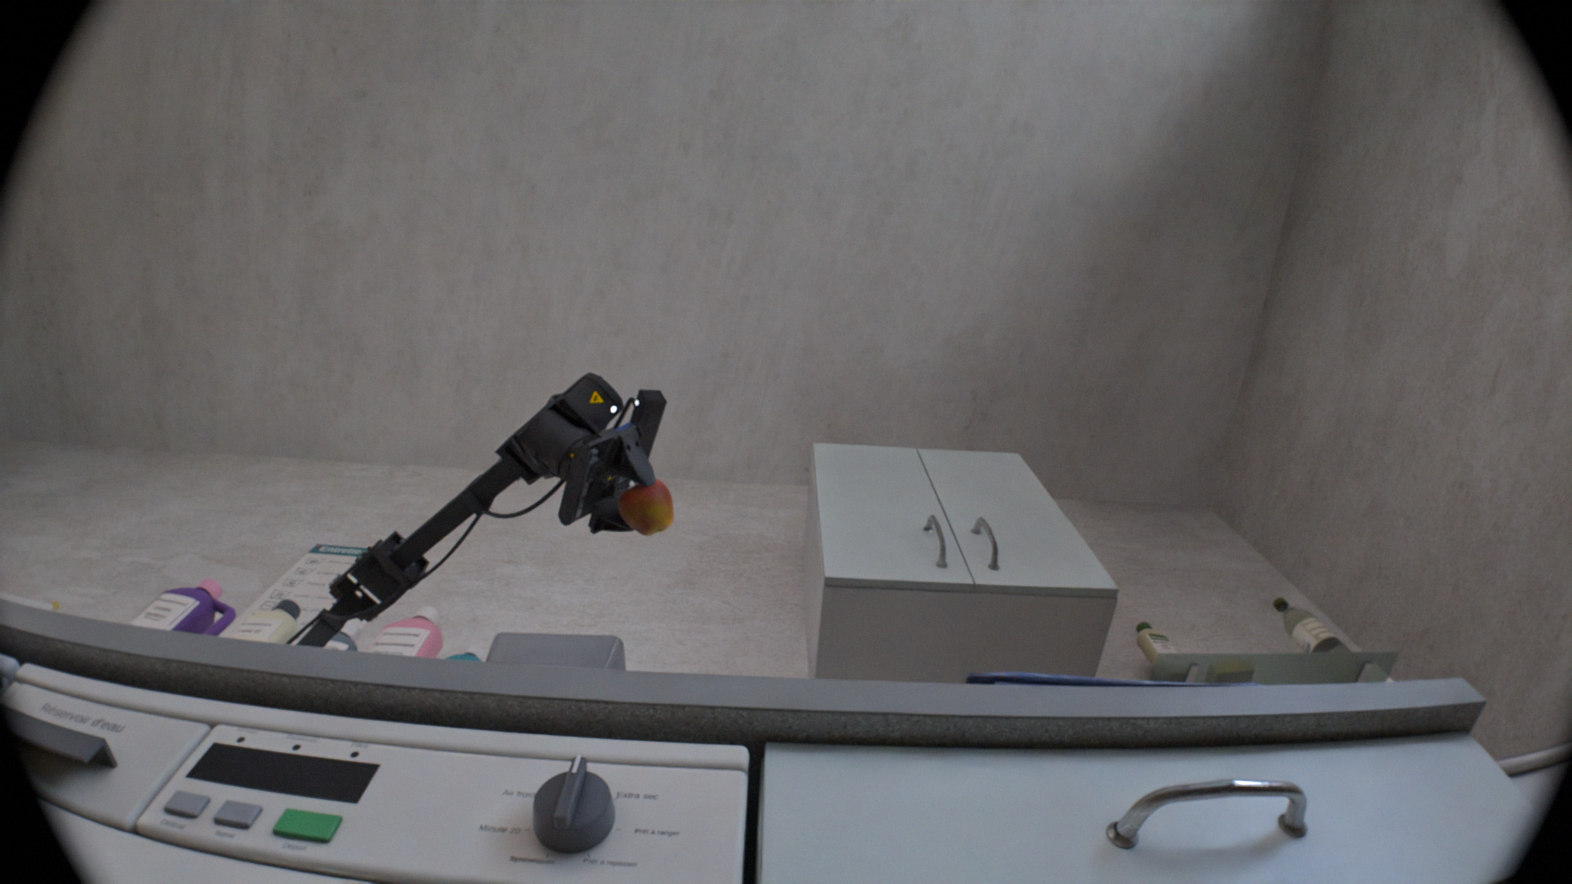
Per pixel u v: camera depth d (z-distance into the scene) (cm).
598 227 197.9
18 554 156.9
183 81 178.4
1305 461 187.2
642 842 41.2
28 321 202.8
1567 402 110.6
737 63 182.4
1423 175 146.7
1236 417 219.8
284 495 200.5
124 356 208.9
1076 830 44.9
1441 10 134.8
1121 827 44.0
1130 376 216.3
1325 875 41.1
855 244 200.6
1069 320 209.5
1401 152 153.0
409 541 101.3
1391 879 40.3
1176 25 178.5
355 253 199.1
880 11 177.9
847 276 203.9
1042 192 195.6
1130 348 212.9
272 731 46.5
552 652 114.3
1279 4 175.6
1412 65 146.9
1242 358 214.3
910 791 47.5
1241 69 182.5
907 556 128.5
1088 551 134.0
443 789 43.3
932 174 193.6
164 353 209.0
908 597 122.3
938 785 48.1
